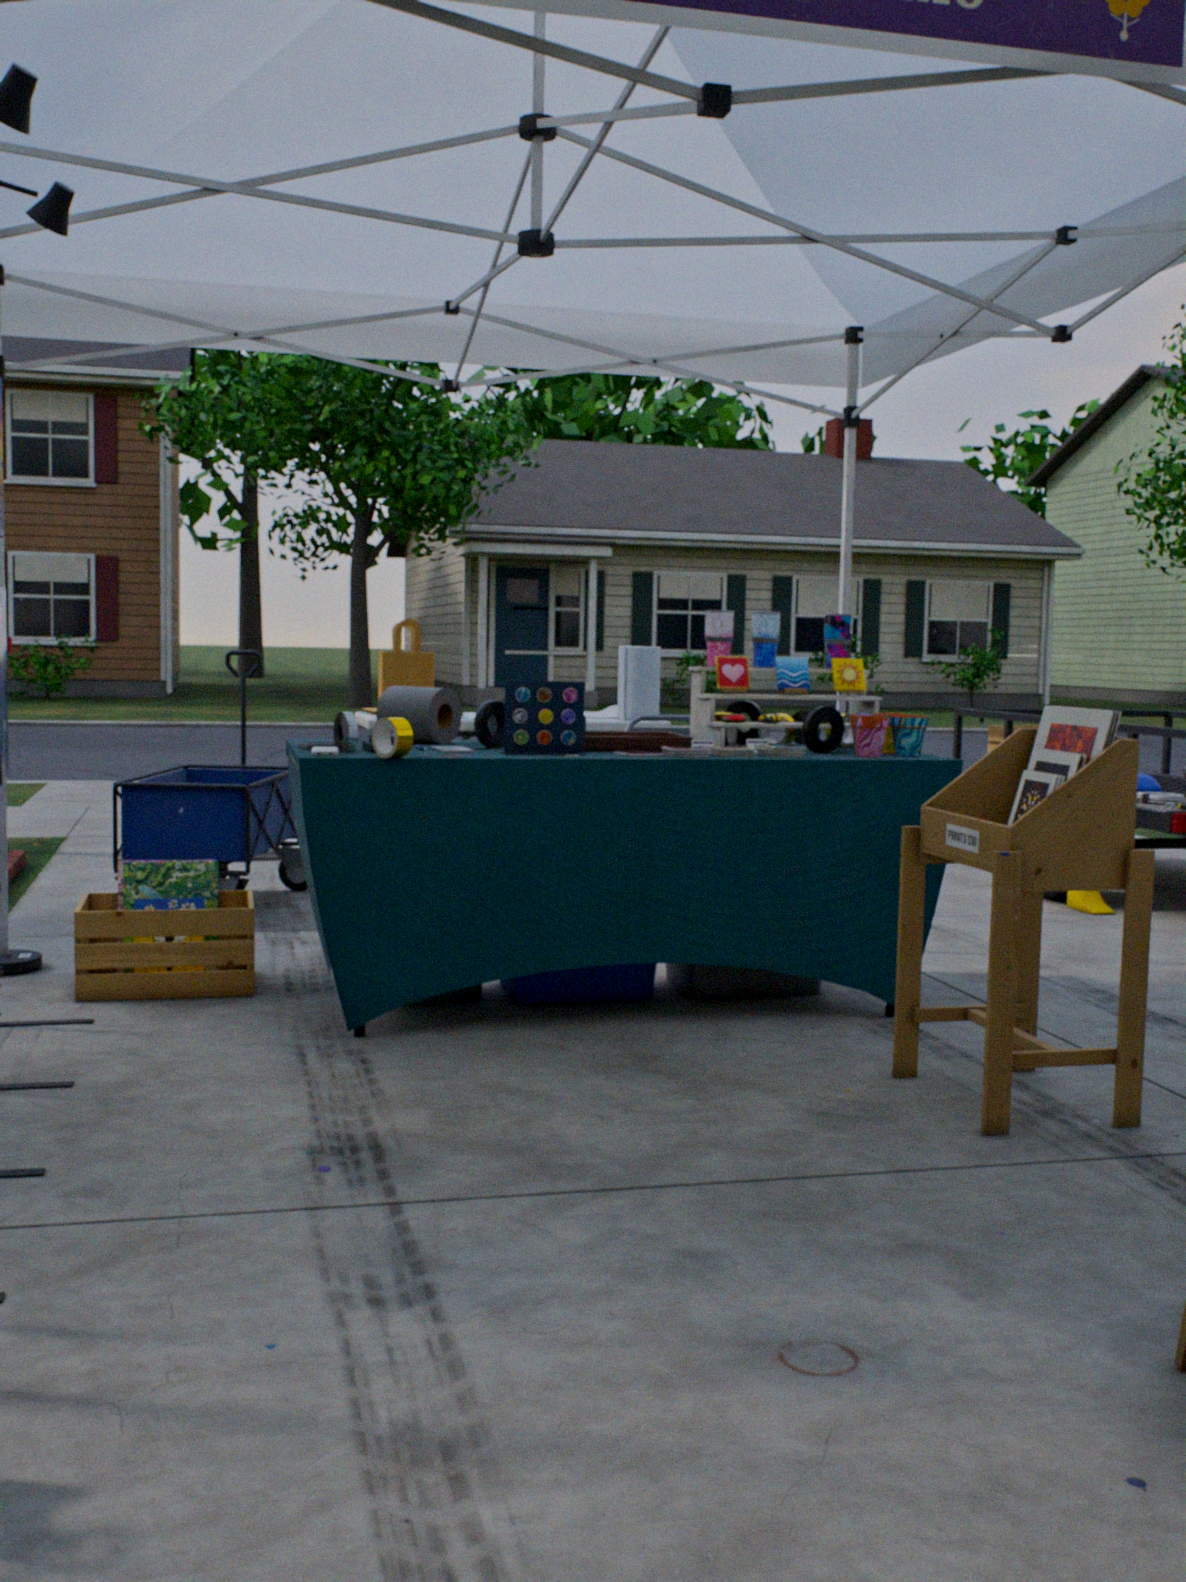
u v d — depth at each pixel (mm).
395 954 4090
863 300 5089
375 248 4671
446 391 4998
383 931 4073
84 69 3369
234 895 4847
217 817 5616
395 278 4851
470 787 4072
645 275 4909
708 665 4779
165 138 4218
